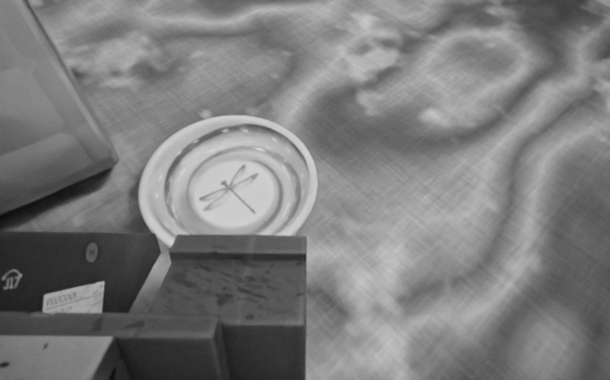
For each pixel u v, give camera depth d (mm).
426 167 251
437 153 258
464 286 207
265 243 71
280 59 302
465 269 213
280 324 58
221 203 216
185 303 61
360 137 262
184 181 221
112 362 52
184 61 293
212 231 205
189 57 296
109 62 287
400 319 195
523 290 208
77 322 54
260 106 272
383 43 322
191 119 261
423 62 311
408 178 245
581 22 359
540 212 237
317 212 227
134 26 313
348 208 230
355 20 337
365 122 270
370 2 355
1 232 81
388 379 179
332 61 304
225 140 236
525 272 214
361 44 319
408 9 353
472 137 269
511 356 189
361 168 247
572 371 187
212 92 276
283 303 62
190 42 306
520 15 359
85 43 297
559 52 331
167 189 214
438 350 188
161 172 214
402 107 281
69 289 103
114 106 263
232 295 63
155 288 196
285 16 334
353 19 338
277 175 228
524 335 195
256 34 317
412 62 310
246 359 63
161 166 215
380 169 248
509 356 189
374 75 298
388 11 349
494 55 322
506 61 319
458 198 239
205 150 232
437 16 349
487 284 209
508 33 342
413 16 347
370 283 205
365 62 306
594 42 343
